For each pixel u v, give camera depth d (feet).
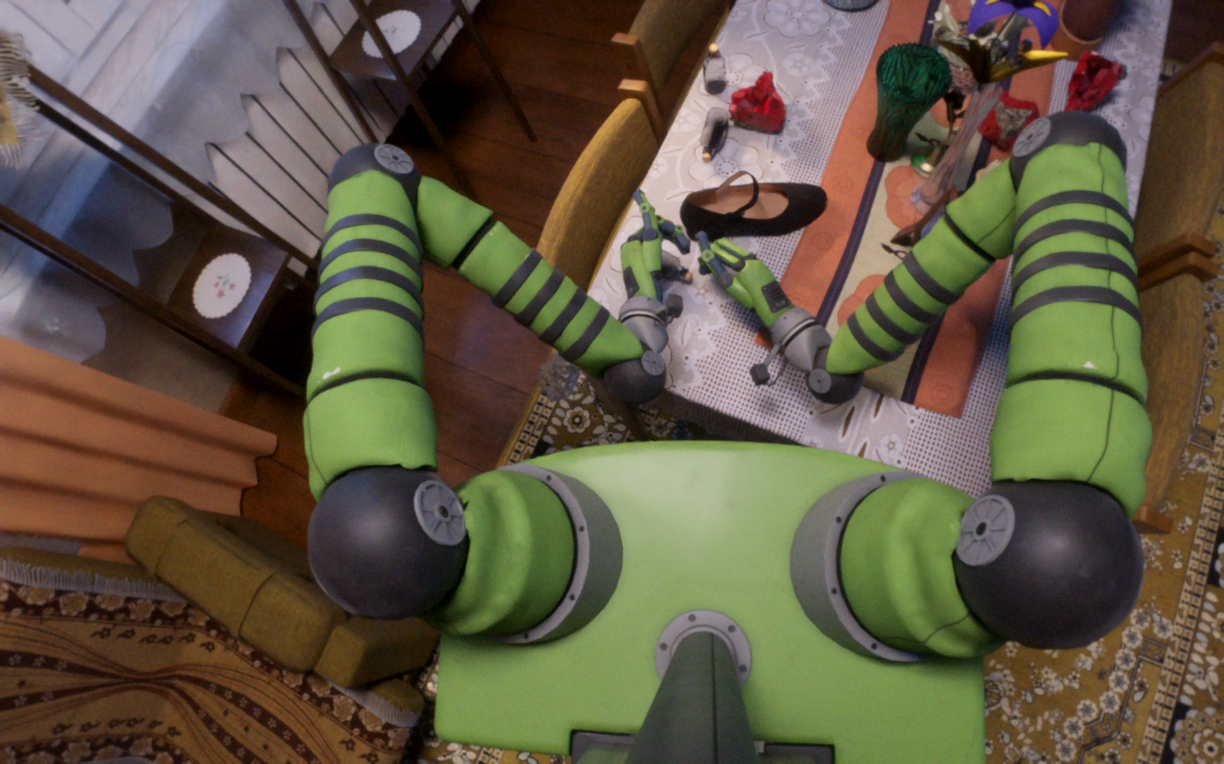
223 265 4.494
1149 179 3.569
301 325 6.554
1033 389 1.369
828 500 1.908
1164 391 2.894
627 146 3.802
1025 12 2.022
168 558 4.155
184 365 5.432
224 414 6.047
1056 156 1.686
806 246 3.331
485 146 6.848
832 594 1.727
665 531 2.032
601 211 3.840
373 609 1.410
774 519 1.994
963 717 1.746
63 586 3.670
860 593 1.636
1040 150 1.757
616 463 2.116
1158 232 3.242
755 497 2.021
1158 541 4.773
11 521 3.757
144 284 4.761
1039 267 1.538
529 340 6.111
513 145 6.794
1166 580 4.680
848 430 3.042
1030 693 4.622
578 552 1.865
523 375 6.020
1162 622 4.598
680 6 4.113
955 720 1.747
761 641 1.897
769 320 2.832
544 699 1.936
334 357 1.613
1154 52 3.384
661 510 2.052
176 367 5.354
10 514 3.777
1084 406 1.273
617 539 2.020
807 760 1.731
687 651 1.418
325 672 3.955
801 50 3.705
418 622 5.075
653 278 2.751
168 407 4.728
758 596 1.935
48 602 3.597
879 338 2.434
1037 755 4.484
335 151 5.792
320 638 3.937
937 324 3.114
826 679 1.837
